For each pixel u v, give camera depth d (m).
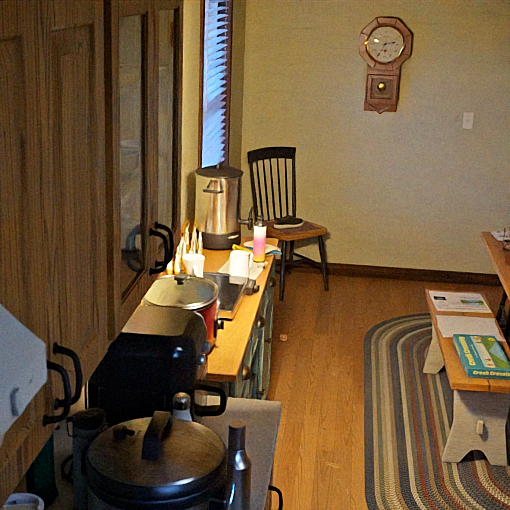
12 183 1.257
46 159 1.388
